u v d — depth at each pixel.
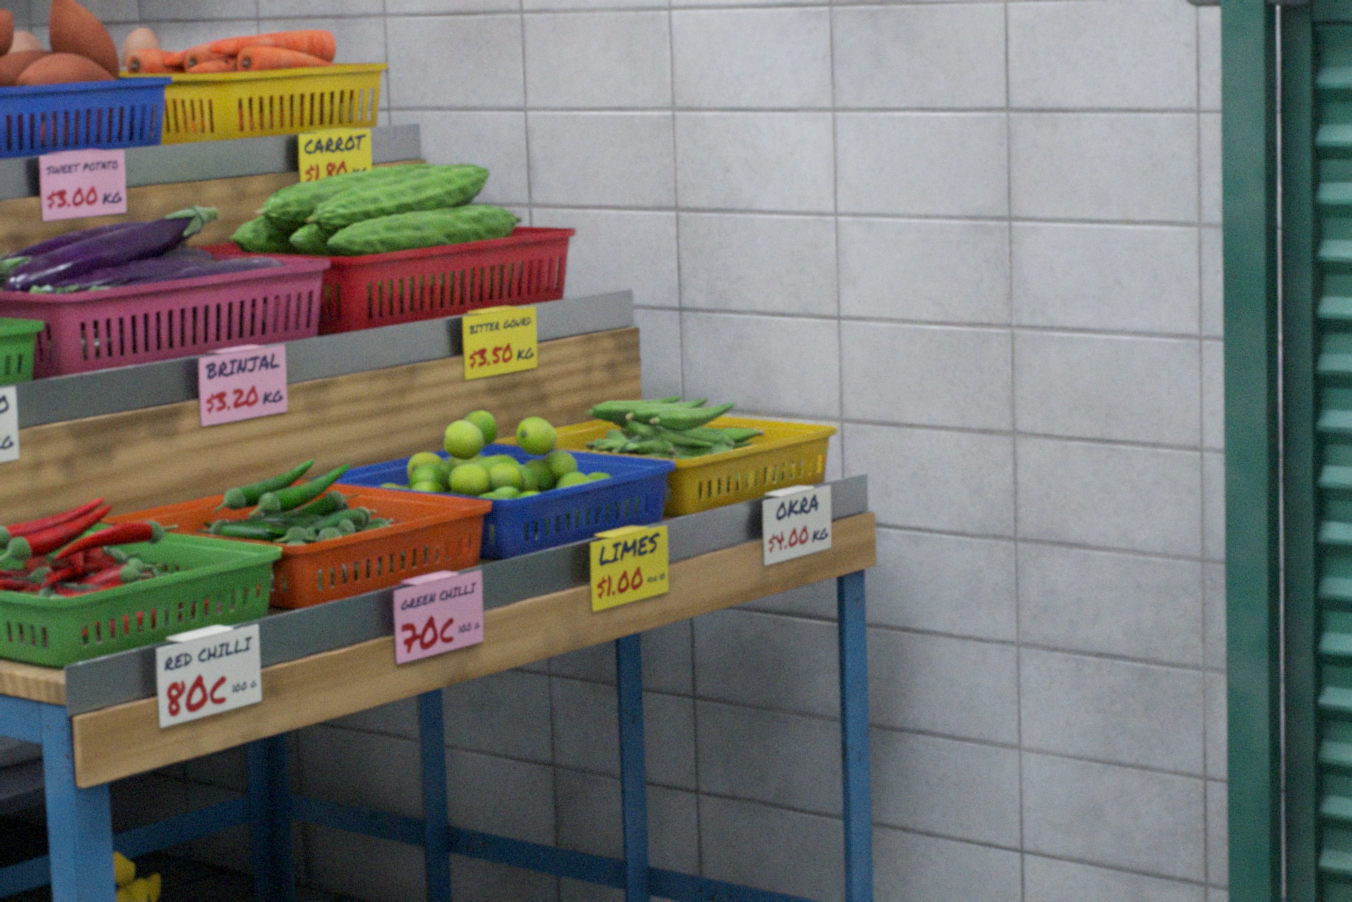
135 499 2.588
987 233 2.905
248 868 3.707
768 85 3.046
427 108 3.346
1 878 3.224
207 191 2.993
